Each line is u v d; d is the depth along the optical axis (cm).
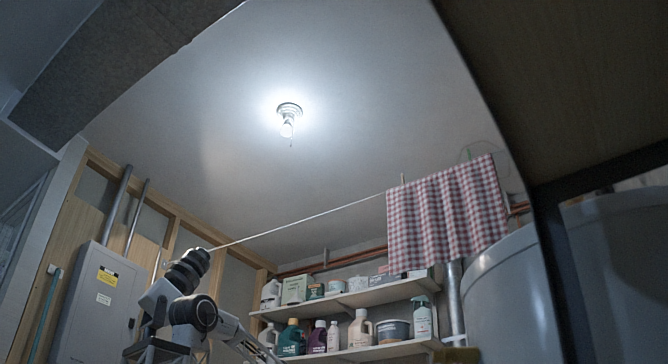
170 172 227.3
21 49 157.0
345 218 259.2
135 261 211.0
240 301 279.3
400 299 237.1
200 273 146.6
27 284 154.7
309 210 253.1
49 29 150.0
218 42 159.9
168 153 214.3
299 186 234.2
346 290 268.6
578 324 34.6
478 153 208.5
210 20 132.3
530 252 49.5
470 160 147.9
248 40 159.3
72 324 156.7
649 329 35.4
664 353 33.6
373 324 244.0
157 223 242.8
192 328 110.5
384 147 207.1
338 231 271.8
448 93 178.2
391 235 149.9
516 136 38.7
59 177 186.2
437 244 136.8
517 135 38.6
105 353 165.1
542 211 43.0
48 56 161.3
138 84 176.6
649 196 43.5
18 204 214.3
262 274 298.5
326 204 247.6
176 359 95.9
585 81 32.7
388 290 226.4
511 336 47.3
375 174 224.1
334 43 160.1
